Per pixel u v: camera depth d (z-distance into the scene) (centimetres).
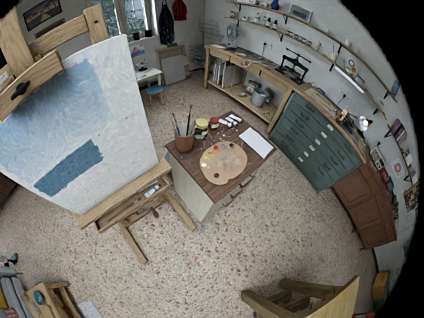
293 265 111.4
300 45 91.8
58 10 46.0
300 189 149.2
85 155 43.3
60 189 44.7
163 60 204.9
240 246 127.6
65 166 40.1
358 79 46.2
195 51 210.5
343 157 90.4
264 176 159.1
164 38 172.6
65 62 18.8
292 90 116.4
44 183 37.4
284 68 118.1
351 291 24.5
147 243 132.7
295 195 146.4
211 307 102.1
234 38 151.7
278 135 163.5
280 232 129.6
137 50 174.5
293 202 142.8
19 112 18.2
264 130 191.6
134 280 116.2
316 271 101.7
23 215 142.2
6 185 132.6
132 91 37.1
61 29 13.7
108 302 103.5
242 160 75.5
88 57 21.6
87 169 48.2
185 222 135.1
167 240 133.7
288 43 103.9
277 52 128.7
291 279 104.5
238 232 133.9
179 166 86.1
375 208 66.0
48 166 35.0
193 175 73.1
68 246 128.3
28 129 22.9
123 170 62.7
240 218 139.9
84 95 28.7
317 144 116.8
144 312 100.8
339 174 102.5
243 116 204.4
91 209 66.7
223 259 123.3
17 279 81.6
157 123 200.0
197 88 240.4
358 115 76.6
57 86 21.8
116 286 112.4
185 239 133.7
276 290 102.0
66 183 45.2
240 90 211.3
